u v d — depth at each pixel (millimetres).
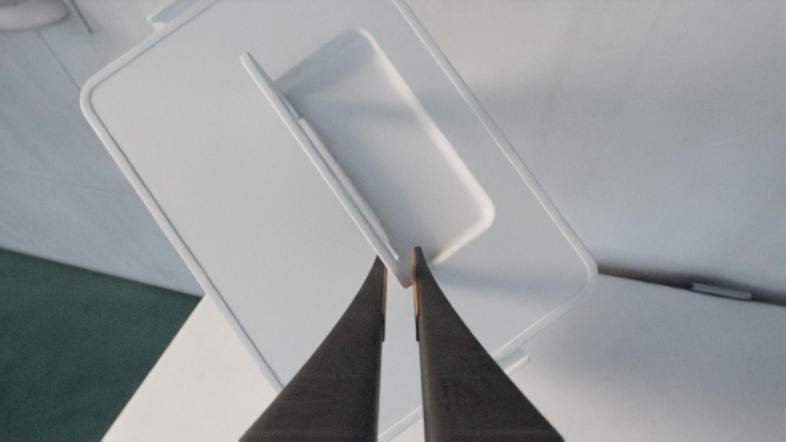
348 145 226
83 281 1411
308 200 216
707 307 573
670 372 510
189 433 486
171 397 519
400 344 212
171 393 523
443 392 110
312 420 102
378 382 119
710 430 460
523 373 518
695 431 460
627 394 493
